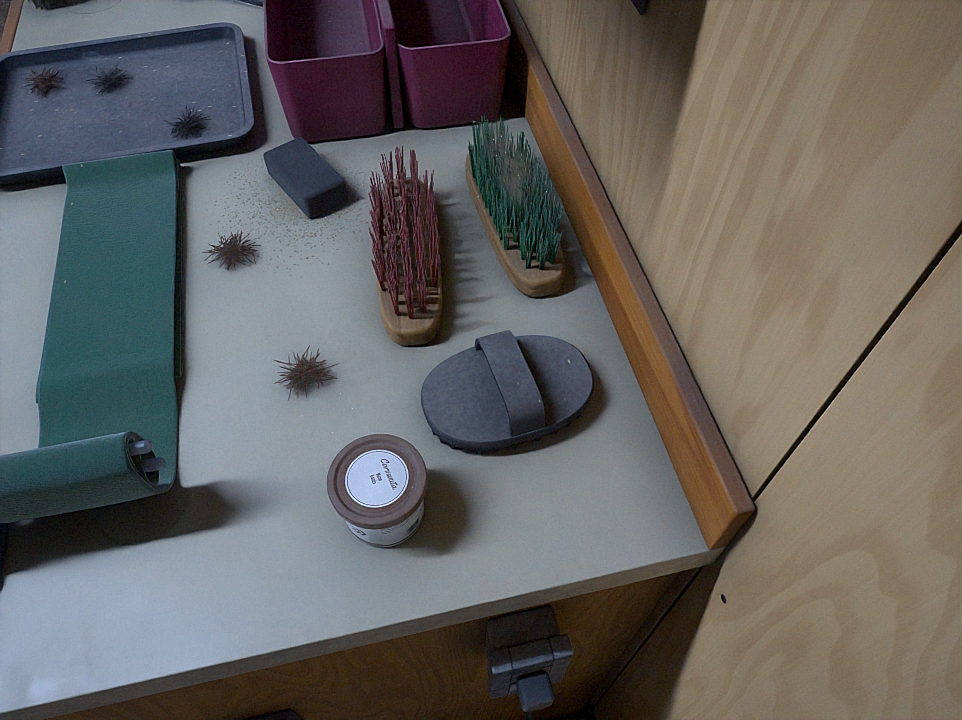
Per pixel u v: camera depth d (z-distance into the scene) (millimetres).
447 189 756
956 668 323
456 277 686
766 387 443
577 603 648
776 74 375
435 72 749
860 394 356
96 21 938
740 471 498
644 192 573
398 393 611
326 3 957
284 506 552
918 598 340
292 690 670
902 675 362
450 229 723
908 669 357
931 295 299
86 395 595
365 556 530
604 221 632
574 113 707
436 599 512
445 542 536
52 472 461
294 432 589
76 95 840
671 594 684
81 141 792
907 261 308
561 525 544
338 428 591
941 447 308
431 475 568
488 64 753
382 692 763
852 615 396
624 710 948
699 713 667
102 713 591
